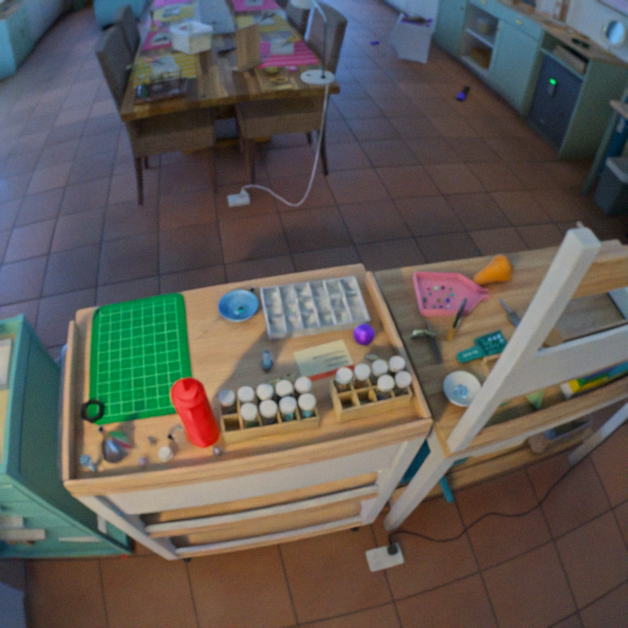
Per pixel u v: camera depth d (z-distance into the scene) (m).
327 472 0.933
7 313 2.047
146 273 2.236
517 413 0.939
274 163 2.844
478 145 3.132
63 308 2.082
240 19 2.717
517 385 0.697
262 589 1.375
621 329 0.670
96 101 3.514
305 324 0.984
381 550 1.451
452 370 1.005
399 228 2.495
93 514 1.097
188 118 2.326
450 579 1.400
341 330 0.983
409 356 1.030
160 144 2.274
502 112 3.551
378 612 1.331
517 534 1.494
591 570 1.370
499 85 3.660
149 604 1.303
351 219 2.524
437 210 2.612
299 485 0.962
